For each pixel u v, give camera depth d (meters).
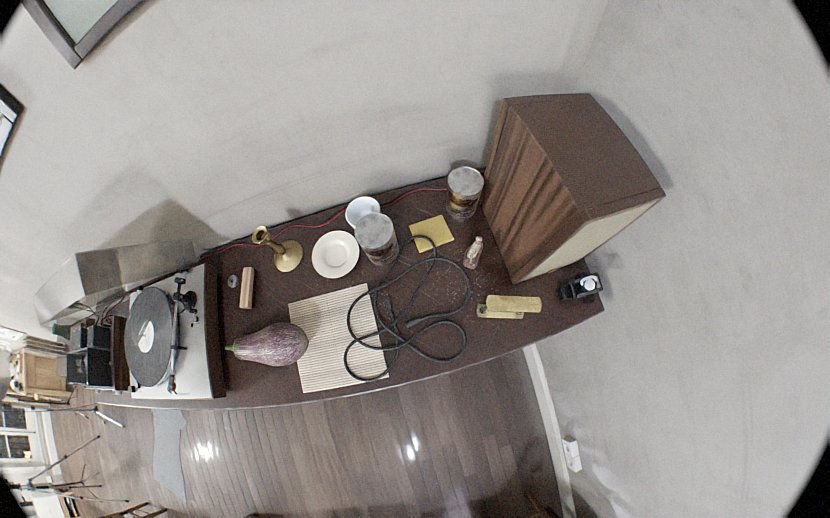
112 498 0.803
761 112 0.097
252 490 1.055
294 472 1.113
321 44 0.304
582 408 0.757
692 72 0.182
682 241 0.314
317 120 0.439
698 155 0.235
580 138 0.318
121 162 0.308
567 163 0.302
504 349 0.521
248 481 1.079
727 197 0.200
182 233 0.583
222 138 0.391
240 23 0.225
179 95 0.275
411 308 0.572
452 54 0.372
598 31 0.318
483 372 1.266
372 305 0.581
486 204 0.598
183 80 0.257
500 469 1.056
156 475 1.020
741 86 0.111
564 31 0.331
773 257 0.128
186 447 1.147
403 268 0.606
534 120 0.334
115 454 1.038
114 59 0.156
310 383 0.524
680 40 0.171
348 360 0.538
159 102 0.264
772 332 0.124
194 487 1.025
